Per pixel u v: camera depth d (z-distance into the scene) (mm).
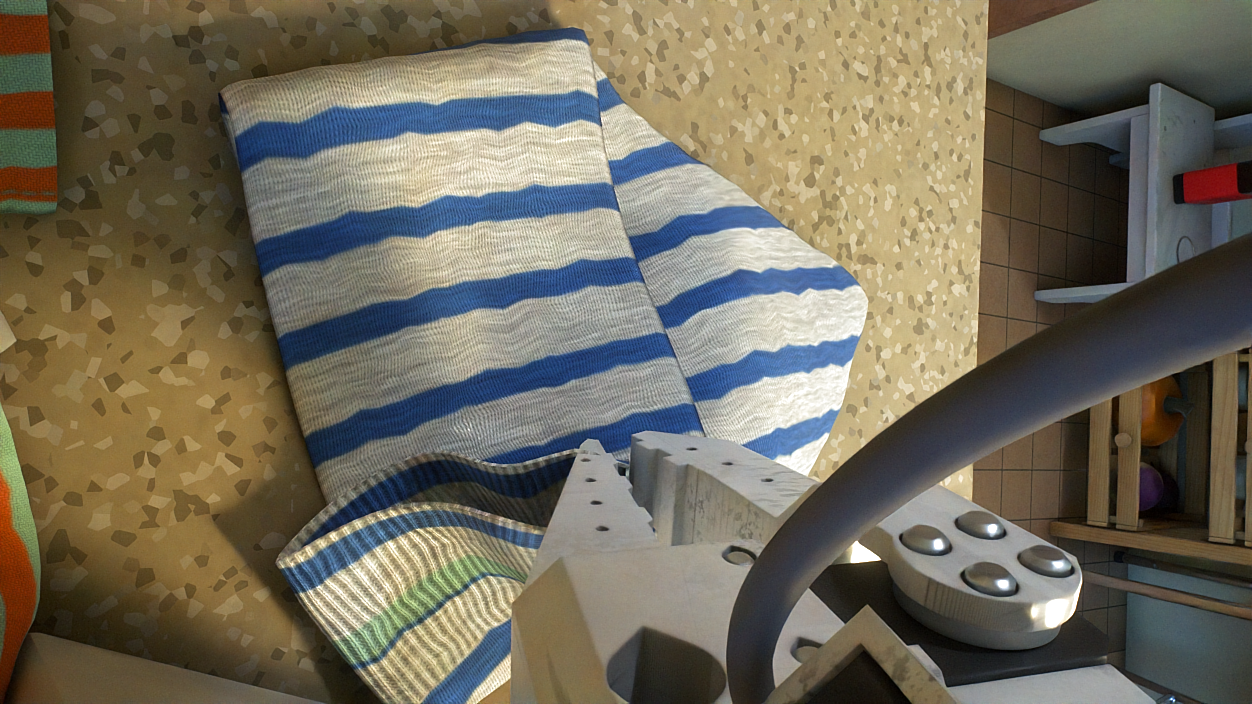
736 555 116
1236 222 1905
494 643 194
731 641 71
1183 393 1972
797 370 218
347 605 178
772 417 205
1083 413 1950
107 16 161
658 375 199
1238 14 1455
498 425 195
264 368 175
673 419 194
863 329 268
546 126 201
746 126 243
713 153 237
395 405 185
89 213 159
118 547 161
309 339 176
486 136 192
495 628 195
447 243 191
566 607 104
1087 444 1958
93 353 159
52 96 153
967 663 103
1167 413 1816
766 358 208
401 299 185
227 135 170
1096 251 1981
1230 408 1617
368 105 175
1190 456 1920
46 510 155
